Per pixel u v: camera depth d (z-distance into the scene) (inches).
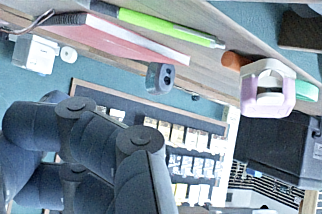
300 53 8.18
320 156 33.12
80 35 19.45
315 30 6.83
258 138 33.95
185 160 106.11
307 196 178.11
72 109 5.53
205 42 12.48
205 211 115.57
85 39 20.66
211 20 10.76
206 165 114.30
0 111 72.67
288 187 407.40
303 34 6.97
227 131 128.58
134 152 4.73
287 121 32.31
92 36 18.32
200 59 19.08
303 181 31.04
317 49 6.74
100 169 5.11
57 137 5.47
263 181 435.01
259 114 14.91
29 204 5.87
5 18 56.80
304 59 8.38
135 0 11.10
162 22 12.44
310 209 176.01
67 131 5.42
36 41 65.68
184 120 110.74
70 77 83.01
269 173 32.57
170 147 107.41
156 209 3.90
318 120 32.17
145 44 17.10
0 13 56.21
